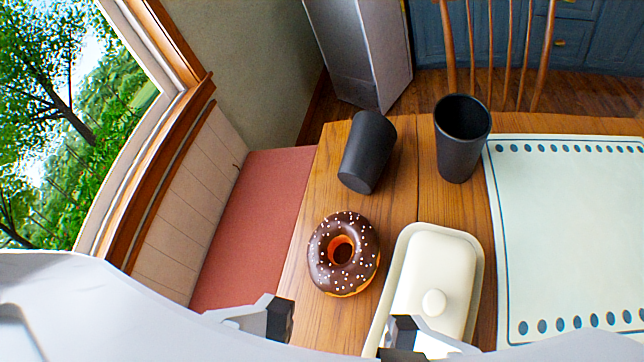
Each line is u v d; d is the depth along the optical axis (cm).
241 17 103.4
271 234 76.2
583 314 10.2
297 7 156.7
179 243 74.6
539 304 14.3
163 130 73.5
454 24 110.6
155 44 70.1
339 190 36.0
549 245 16.3
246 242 79.1
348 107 166.4
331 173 38.6
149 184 64.8
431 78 145.4
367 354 20.7
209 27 85.5
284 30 141.4
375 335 21.6
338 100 176.5
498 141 26.5
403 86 146.4
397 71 134.7
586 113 68.1
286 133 146.8
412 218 28.2
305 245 33.3
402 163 33.4
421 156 32.4
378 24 106.6
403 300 18.6
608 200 12.4
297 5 156.6
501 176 24.0
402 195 30.6
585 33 57.4
